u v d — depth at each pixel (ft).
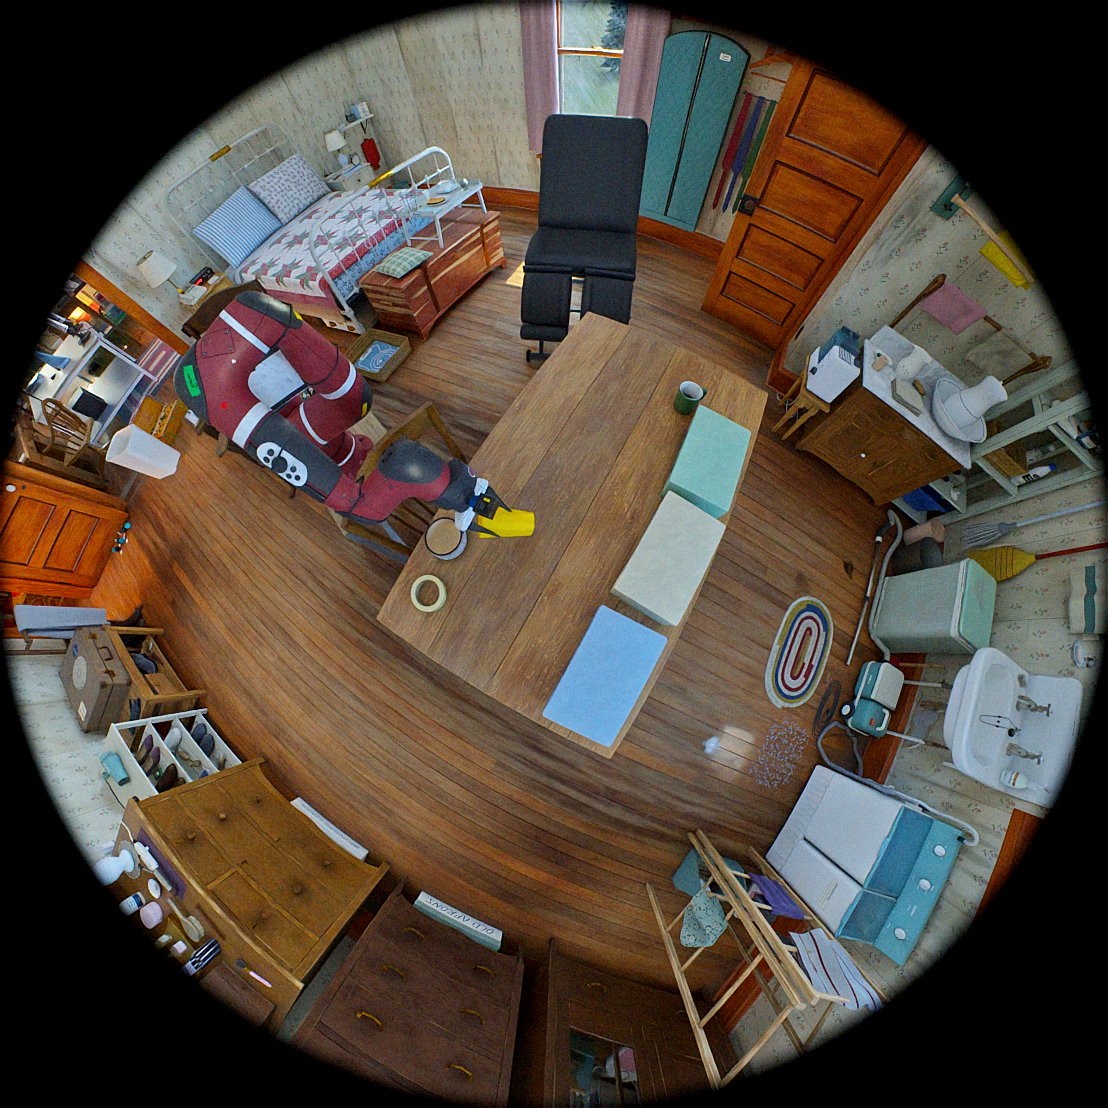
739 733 4.970
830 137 2.516
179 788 3.040
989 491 3.975
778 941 2.038
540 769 4.989
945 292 2.520
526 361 6.665
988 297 2.313
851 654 5.037
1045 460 2.955
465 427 6.339
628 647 2.662
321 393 2.082
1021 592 2.950
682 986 2.311
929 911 2.068
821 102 2.217
